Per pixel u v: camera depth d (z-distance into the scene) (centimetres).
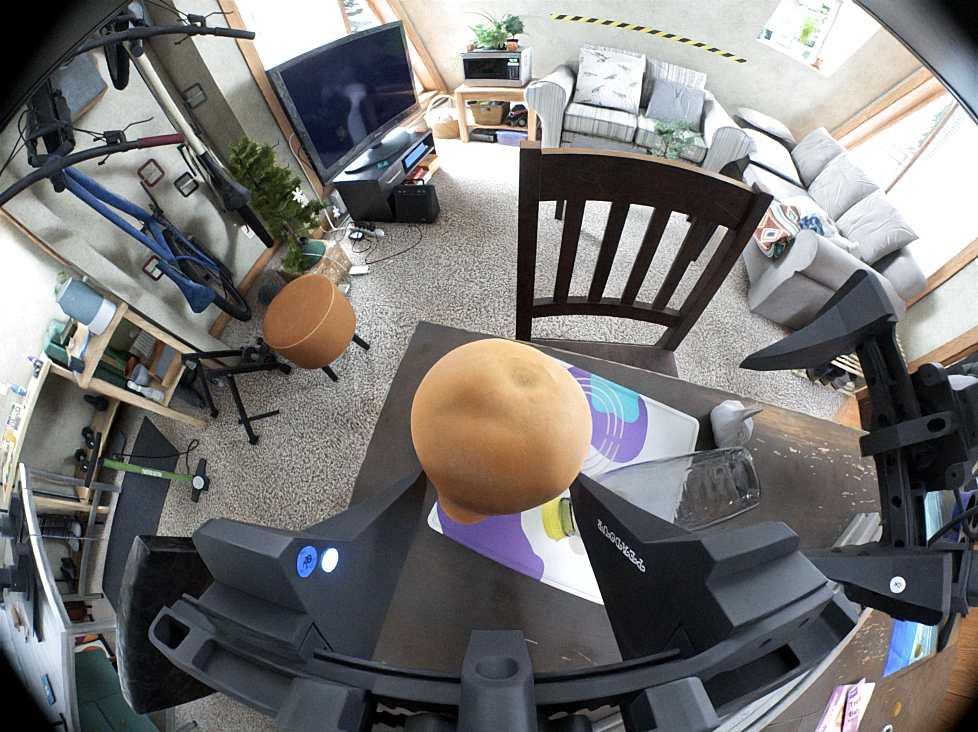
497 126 209.1
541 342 69.1
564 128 180.3
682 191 35.7
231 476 114.5
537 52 180.5
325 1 84.2
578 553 26.3
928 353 66.3
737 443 26.7
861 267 83.1
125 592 16.8
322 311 101.6
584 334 140.4
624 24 127.7
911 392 5.9
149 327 83.2
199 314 133.0
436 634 23.3
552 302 60.4
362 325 147.3
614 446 30.5
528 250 46.8
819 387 123.0
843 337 8.3
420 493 10.8
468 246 167.2
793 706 14.0
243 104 84.5
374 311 150.6
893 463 6.5
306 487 113.8
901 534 5.0
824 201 116.0
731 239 39.2
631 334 139.7
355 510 7.6
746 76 127.3
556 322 143.5
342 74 106.0
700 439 30.5
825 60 77.3
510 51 149.3
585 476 10.9
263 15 61.8
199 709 54.0
